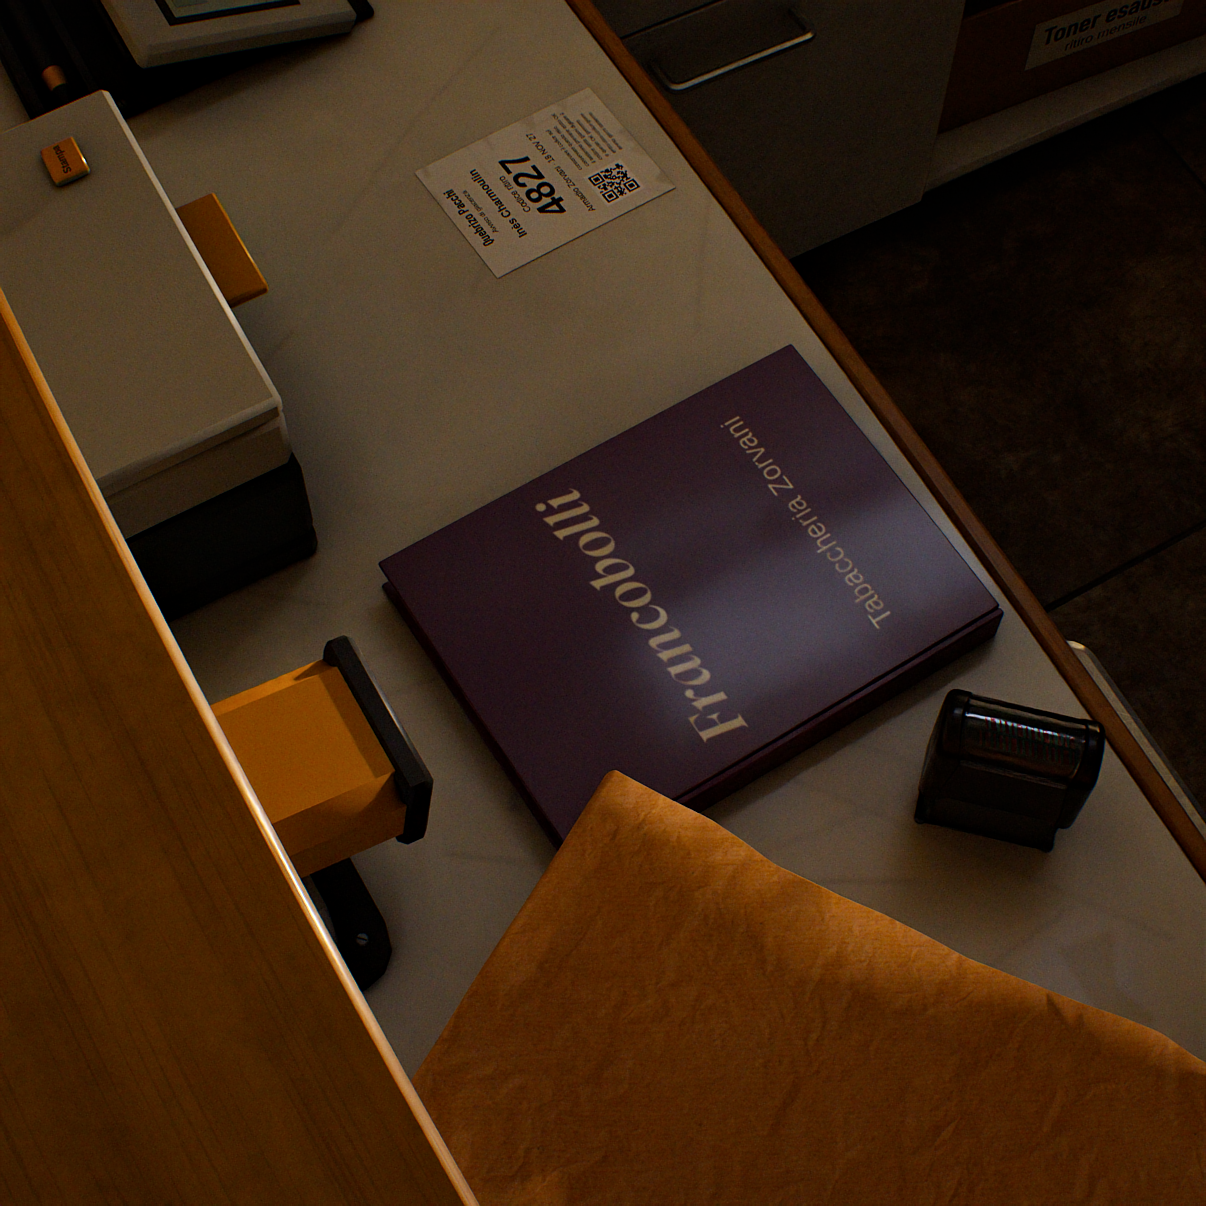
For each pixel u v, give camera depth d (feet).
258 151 3.487
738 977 2.312
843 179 6.310
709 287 3.372
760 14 5.392
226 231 2.963
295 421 3.245
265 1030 1.001
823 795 2.981
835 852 2.942
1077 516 6.591
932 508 3.195
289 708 2.461
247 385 2.771
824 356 3.316
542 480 3.114
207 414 2.750
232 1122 0.979
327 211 3.430
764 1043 2.281
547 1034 2.304
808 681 2.974
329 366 3.292
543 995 2.323
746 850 2.391
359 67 3.575
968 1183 2.227
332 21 3.551
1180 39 7.011
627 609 3.020
